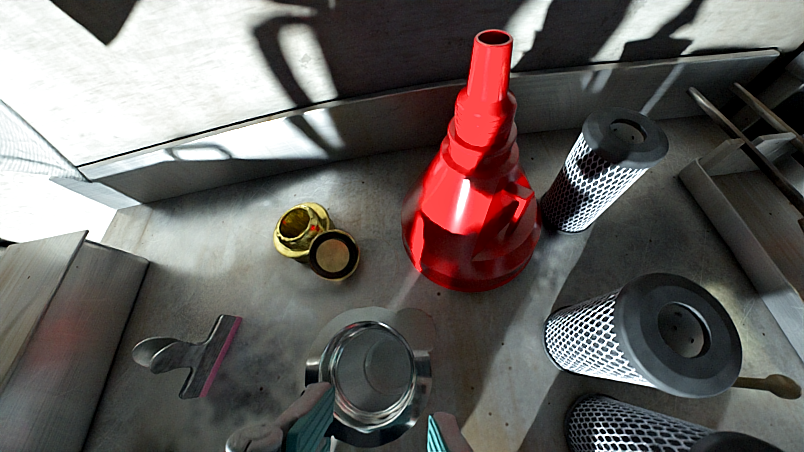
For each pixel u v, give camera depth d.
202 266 0.302
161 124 0.271
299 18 0.201
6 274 0.230
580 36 0.234
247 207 0.337
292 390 0.226
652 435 0.114
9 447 0.172
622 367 0.122
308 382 0.152
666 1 0.205
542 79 0.261
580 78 0.262
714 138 0.299
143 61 0.209
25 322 0.198
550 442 0.185
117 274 0.273
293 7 0.193
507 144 0.146
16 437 0.177
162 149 0.285
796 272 0.209
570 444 0.176
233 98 0.259
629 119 0.169
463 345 0.228
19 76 0.198
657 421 0.120
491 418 0.198
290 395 0.224
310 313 0.259
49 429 0.196
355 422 0.143
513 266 0.219
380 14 0.207
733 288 0.215
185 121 0.273
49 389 0.201
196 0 0.177
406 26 0.218
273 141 0.303
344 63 0.244
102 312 0.252
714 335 0.102
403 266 0.271
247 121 0.289
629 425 0.131
